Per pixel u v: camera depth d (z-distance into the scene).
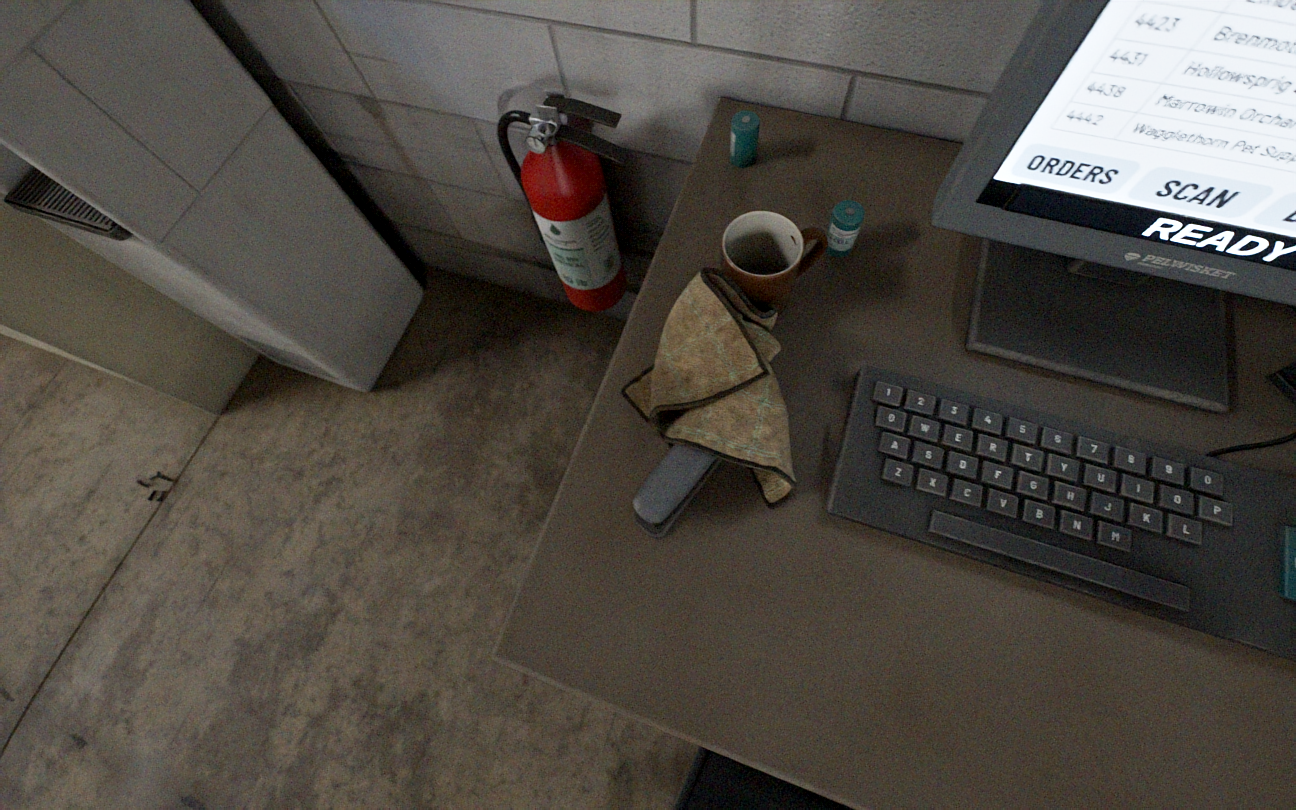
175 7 0.795
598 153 0.785
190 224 0.895
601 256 0.991
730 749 0.451
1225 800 0.414
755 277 0.517
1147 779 0.424
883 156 0.686
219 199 0.928
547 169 0.817
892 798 0.430
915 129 0.698
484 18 0.763
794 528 0.517
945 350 0.577
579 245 0.941
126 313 1.179
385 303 1.387
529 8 0.726
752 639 0.482
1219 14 0.305
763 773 0.682
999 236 0.498
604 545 0.523
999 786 0.428
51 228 1.023
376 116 1.041
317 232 1.134
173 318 1.274
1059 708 0.446
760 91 0.724
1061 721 0.442
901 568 0.497
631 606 0.500
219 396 1.435
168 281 1.032
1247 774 0.420
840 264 0.628
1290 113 0.335
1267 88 0.328
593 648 0.488
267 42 0.956
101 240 0.925
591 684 0.477
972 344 0.560
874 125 0.713
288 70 1.005
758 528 0.519
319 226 1.135
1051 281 0.581
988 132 0.415
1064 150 0.405
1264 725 0.431
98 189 0.768
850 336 0.591
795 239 0.544
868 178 0.674
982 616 0.476
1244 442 0.519
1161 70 0.339
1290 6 0.290
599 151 0.785
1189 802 0.416
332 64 0.951
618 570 0.513
